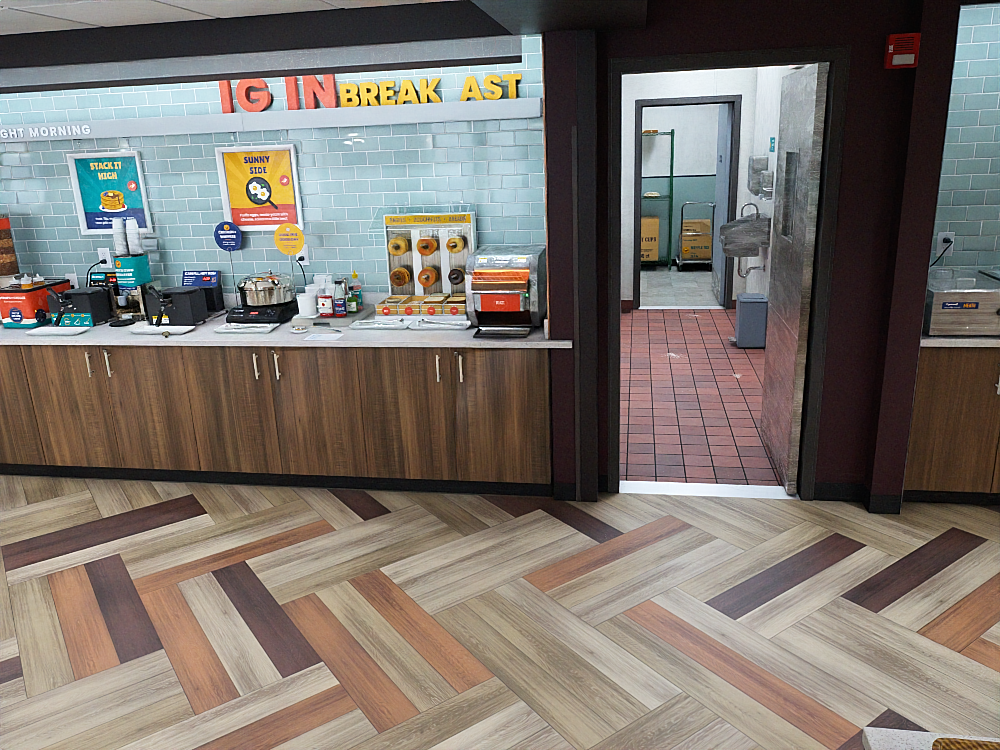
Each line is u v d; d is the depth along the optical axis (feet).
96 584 11.257
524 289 12.524
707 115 33.872
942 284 11.929
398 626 9.980
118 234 14.932
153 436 14.248
